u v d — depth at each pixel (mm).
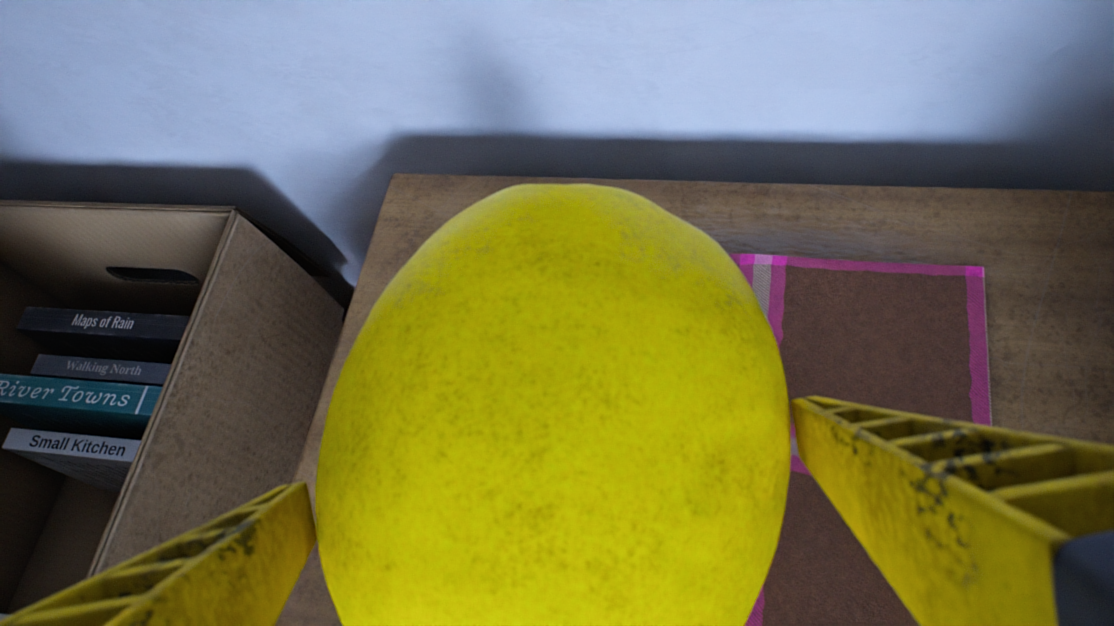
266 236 684
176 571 95
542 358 113
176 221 652
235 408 614
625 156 566
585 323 115
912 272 447
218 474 598
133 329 735
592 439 109
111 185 732
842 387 426
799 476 409
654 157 562
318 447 473
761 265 465
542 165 592
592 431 109
